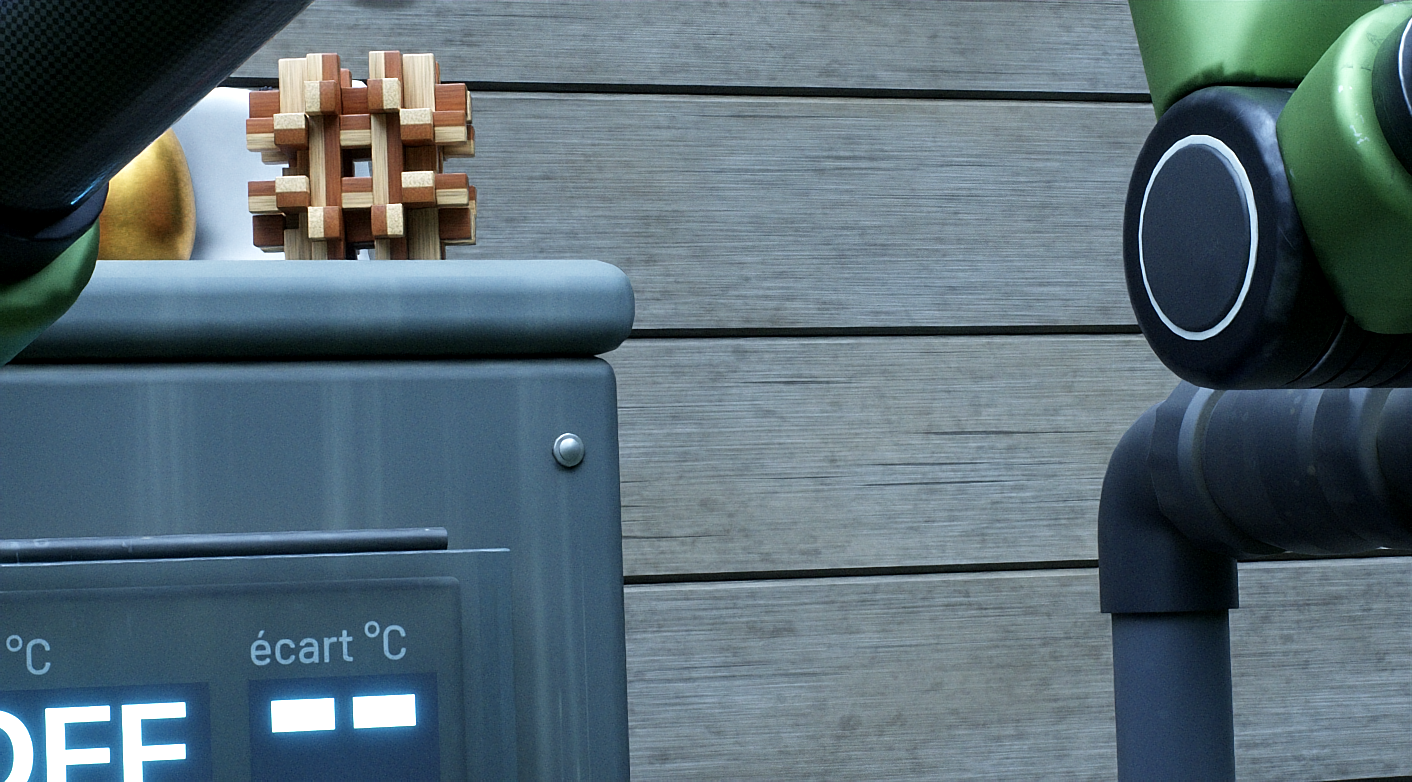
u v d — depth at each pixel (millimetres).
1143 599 1682
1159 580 1680
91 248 940
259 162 1371
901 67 2042
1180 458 1621
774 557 1999
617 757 1258
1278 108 1316
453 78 1945
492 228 1948
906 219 2039
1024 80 2070
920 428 2036
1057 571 2064
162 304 1202
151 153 1341
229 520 1212
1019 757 2046
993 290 2056
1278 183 1298
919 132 2045
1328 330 1312
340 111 1292
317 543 1207
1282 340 1307
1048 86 2076
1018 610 2051
